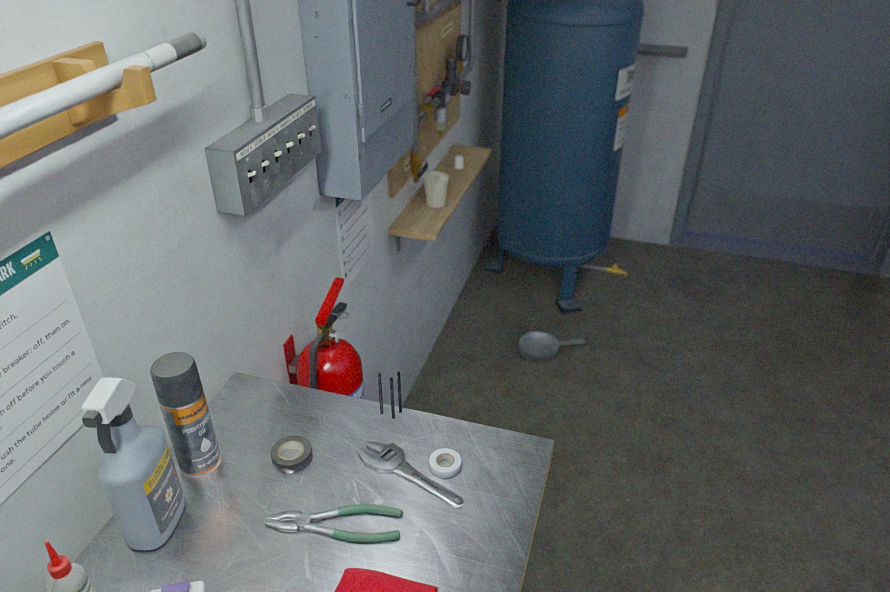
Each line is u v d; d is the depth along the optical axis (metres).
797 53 3.016
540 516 2.121
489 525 1.020
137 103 0.803
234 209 1.183
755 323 2.959
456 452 1.119
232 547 0.986
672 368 2.708
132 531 0.954
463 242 3.041
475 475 1.099
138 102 0.801
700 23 2.924
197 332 1.199
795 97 3.113
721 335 2.887
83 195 0.901
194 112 1.093
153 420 1.121
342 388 1.498
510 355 2.770
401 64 1.622
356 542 0.994
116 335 1.004
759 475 2.261
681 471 2.273
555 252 2.899
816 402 2.552
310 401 1.239
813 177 3.279
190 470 1.083
